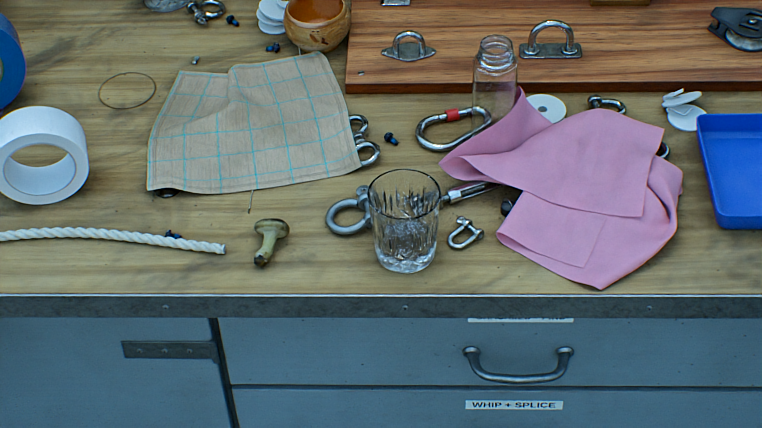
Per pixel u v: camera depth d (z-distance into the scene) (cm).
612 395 147.4
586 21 158.1
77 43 161.4
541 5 160.9
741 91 149.8
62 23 164.7
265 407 151.3
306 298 128.8
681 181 136.7
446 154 143.4
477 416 151.3
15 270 132.4
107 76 156.1
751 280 127.9
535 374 138.8
